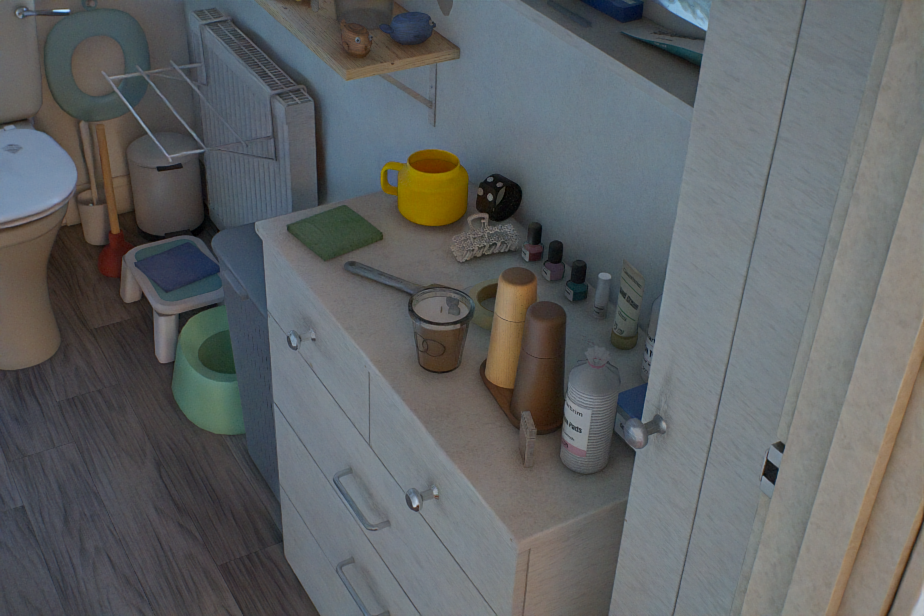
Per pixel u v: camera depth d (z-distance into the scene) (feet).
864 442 2.188
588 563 4.793
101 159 10.138
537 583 4.676
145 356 9.728
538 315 4.663
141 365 9.629
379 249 6.049
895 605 2.317
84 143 10.577
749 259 3.376
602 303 5.569
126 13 10.477
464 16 6.368
